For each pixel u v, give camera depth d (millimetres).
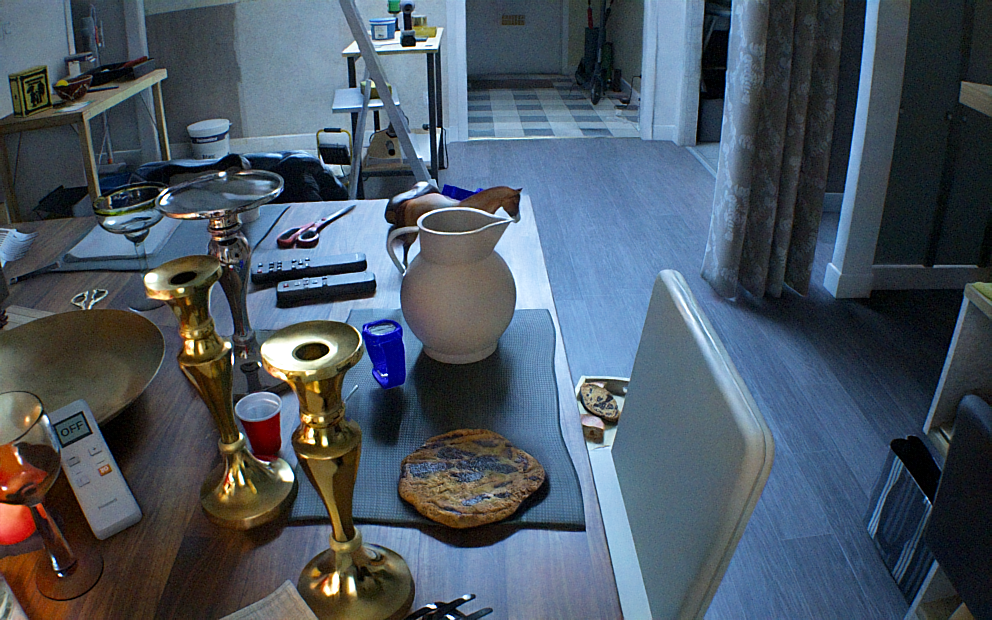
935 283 2778
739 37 2324
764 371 2267
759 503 1732
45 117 2545
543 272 1129
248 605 562
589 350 2401
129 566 589
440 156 4160
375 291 1077
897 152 2520
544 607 568
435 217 885
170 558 603
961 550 570
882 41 2250
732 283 2630
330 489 501
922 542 1348
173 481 698
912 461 1581
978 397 554
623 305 2678
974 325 1173
